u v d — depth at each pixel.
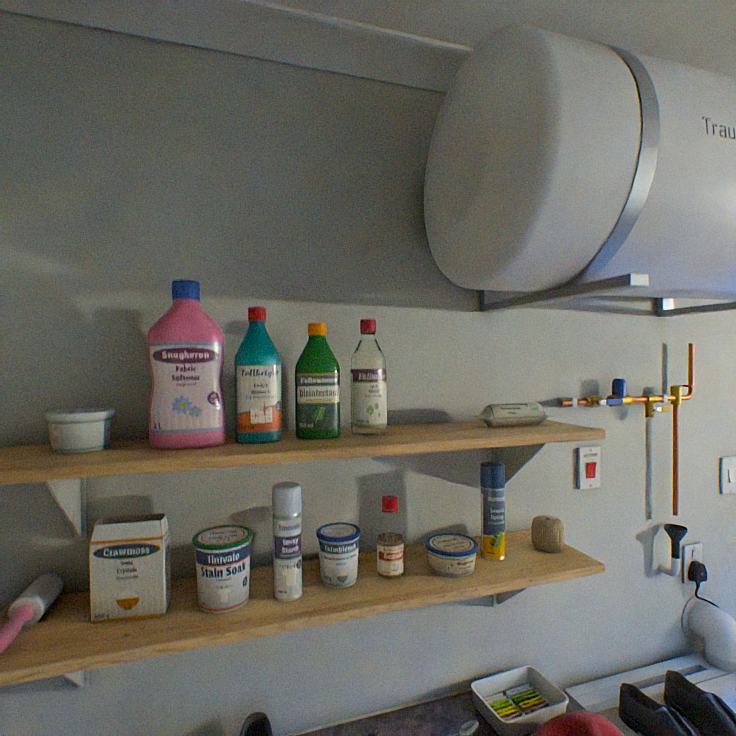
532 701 1.181
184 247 1.014
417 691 1.202
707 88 0.846
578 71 0.743
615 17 1.042
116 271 0.975
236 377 0.919
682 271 0.962
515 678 1.243
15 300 0.920
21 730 0.934
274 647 1.087
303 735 1.097
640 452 1.420
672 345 1.454
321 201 1.106
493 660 1.270
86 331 0.959
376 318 1.153
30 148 0.924
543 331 1.305
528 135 0.751
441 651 1.221
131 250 0.983
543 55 0.742
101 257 0.966
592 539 1.369
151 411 0.865
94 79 0.957
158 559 0.860
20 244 0.922
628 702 1.180
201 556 0.872
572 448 1.342
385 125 1.152
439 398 1.209
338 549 0.958
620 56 0.808
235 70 1.042
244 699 1.068
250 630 0.823
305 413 0.955
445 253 1.003
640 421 1.418
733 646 1.378
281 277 1.080
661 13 1.031
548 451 1.316
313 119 1.097
